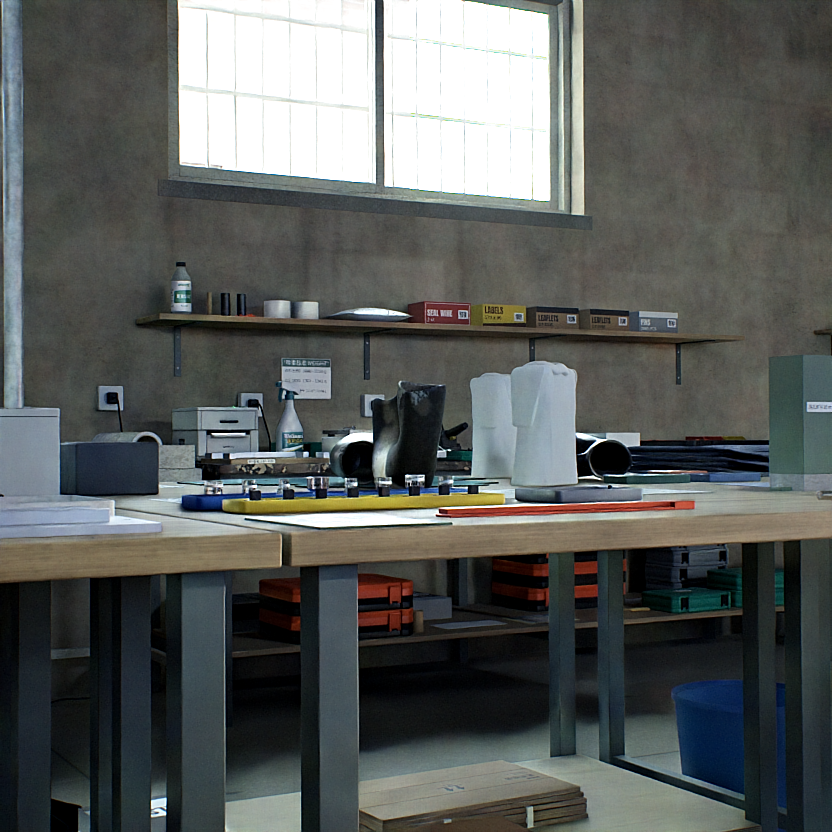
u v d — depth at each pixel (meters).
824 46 6.509
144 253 4.947
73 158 4.832
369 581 4.655
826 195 6.505
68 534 1.166
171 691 1.196
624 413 5.938
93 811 1.865
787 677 2.331
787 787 2.332
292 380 5.206
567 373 2.323
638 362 5.977
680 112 6.102
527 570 5.290
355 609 1.253
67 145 4.823
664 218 6.053
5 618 1.794
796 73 6.425
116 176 4.903
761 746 2.393
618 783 2.674
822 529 1.482
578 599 5.333
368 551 1.226
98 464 1.964
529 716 4.402
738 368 6.241
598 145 5.891
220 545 1.161
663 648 5.792
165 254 4.983
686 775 2.908
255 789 3.512
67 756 3.894
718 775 2.827
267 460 4.304
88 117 4.859
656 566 5.753
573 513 1.455
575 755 2.905
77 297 4.832
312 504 1.507
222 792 1.191
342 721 1.245
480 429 2.689
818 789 2.317
